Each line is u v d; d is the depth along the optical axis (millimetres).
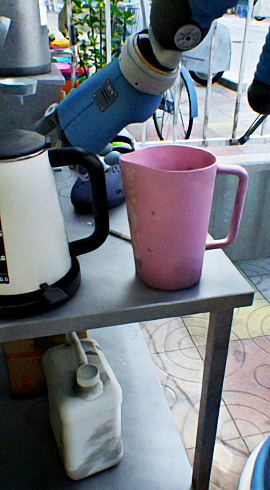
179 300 650
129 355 1292
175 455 1016
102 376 908
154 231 623
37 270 597
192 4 542
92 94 680
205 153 651
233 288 680
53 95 1219
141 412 1117
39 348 1084
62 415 855
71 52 1316
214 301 665
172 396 1447
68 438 890
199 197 599
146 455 1014
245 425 1357
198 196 597
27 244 576
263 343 1679
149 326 1750
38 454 1012
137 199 618
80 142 694
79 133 694
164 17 558
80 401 856
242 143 1066
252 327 1759
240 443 1303
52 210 594
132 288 674
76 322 620
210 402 811
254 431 1339
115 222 869
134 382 1202
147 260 656
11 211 552
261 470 1026
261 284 2025
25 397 1151
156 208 602
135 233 654
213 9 543
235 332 1730
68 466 935
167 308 649
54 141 1280
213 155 632
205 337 1701
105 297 652
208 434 856
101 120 675
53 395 896
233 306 680
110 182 900
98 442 925
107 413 894
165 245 628
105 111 671
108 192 891
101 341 1341
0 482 954
